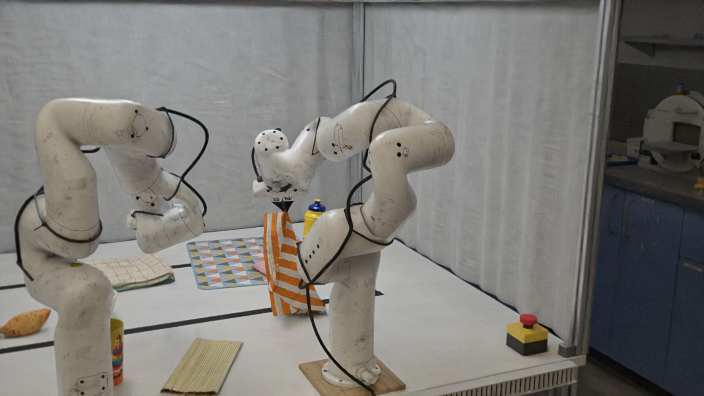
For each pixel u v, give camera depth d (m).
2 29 2.268
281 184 1.718
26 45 2.303
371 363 1.582
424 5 2.317
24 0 2.274
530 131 1.889
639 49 3.675
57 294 1.300
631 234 3.101
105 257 2.384
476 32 2.061
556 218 1.836
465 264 2.218
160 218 1.578
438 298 2.082
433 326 1.897
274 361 1.698
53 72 2.351
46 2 2.300
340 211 1.415
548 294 1.892
